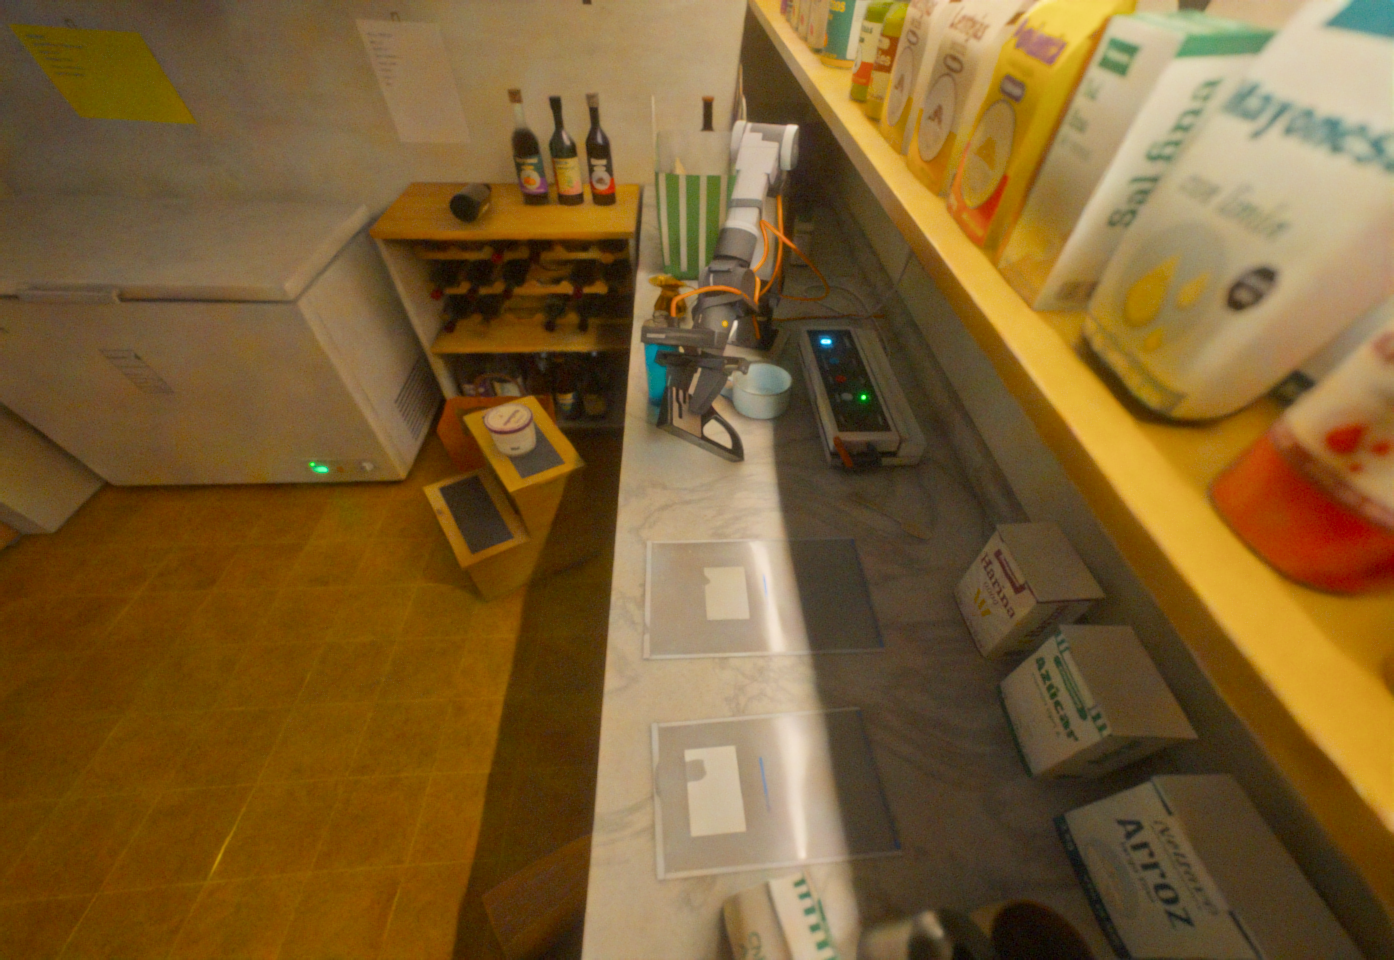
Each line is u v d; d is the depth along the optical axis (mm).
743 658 733
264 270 1537
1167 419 312
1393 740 196
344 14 1576
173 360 1655
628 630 758
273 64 1654
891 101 639
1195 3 564
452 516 1713
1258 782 520
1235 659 222
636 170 1895
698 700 693
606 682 707
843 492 940
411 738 1499
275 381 1724
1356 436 211
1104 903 544
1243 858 441
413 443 2167
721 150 1507
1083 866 567
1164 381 290
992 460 914
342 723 1523
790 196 1729
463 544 1641
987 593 716
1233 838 449
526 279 1954
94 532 1956
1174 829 457
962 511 915
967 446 964
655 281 1246
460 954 1205
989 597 712
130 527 1973
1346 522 216
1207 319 266
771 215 1006
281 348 1635
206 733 1504
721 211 1303
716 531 878
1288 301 240
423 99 1719
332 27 1596
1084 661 557
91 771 1445
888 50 663
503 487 1923
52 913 1260
